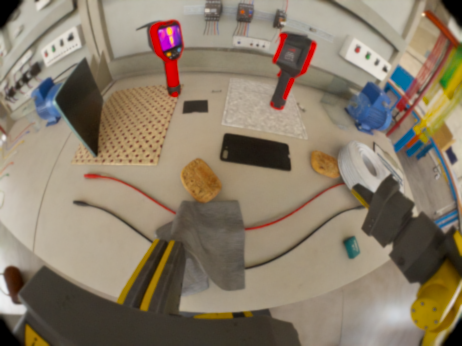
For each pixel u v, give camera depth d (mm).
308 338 589
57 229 194
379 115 404
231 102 428
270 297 207
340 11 254
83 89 247
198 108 403
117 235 227
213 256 217
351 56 381
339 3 206
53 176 251
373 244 260
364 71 454
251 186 308
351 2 182
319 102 516
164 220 256
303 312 709
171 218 260
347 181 303
